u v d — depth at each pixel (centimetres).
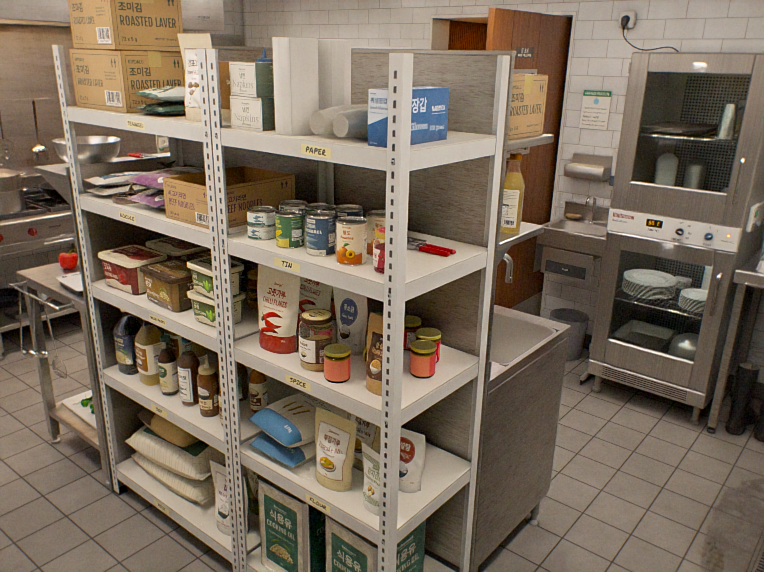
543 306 445.4
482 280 189.8
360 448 201.7
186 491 255.4
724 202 305.7
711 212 310.3
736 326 317.4
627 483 296.7
